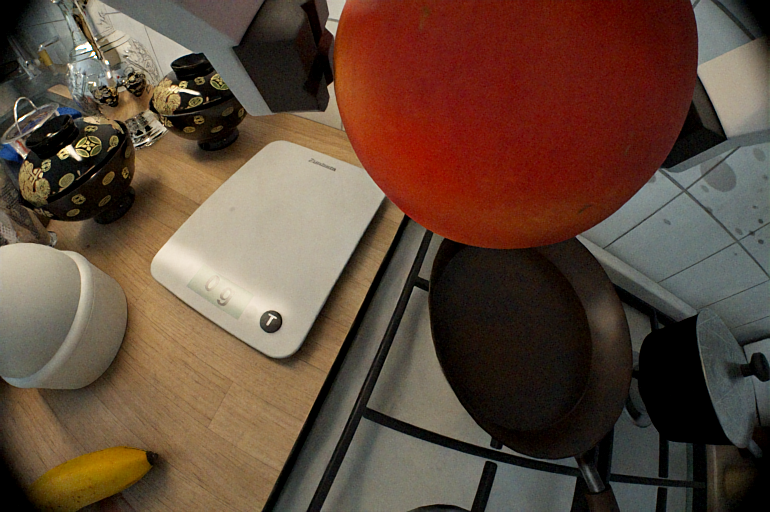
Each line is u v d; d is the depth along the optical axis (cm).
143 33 27.6
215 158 27.4
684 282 27.2
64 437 9.7
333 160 27.8
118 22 26.1
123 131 18.5
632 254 29.1
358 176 27.1
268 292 18.7
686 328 18.4
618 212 25.8
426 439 16.5
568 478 18.5
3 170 9.6
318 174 26.2
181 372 15.4
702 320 17.1
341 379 21.5
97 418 11.5
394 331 20.7
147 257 19.3
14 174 19.4
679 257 25.0
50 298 9.3
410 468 18.2
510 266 26.1
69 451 9.4
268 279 19.2
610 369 19.2
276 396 16.3
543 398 18.9
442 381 22.9
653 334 23.3
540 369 20.4
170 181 24.4
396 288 27.4
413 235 31.7
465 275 24.4
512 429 17.1
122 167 17.0
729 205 16.5
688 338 17.3
